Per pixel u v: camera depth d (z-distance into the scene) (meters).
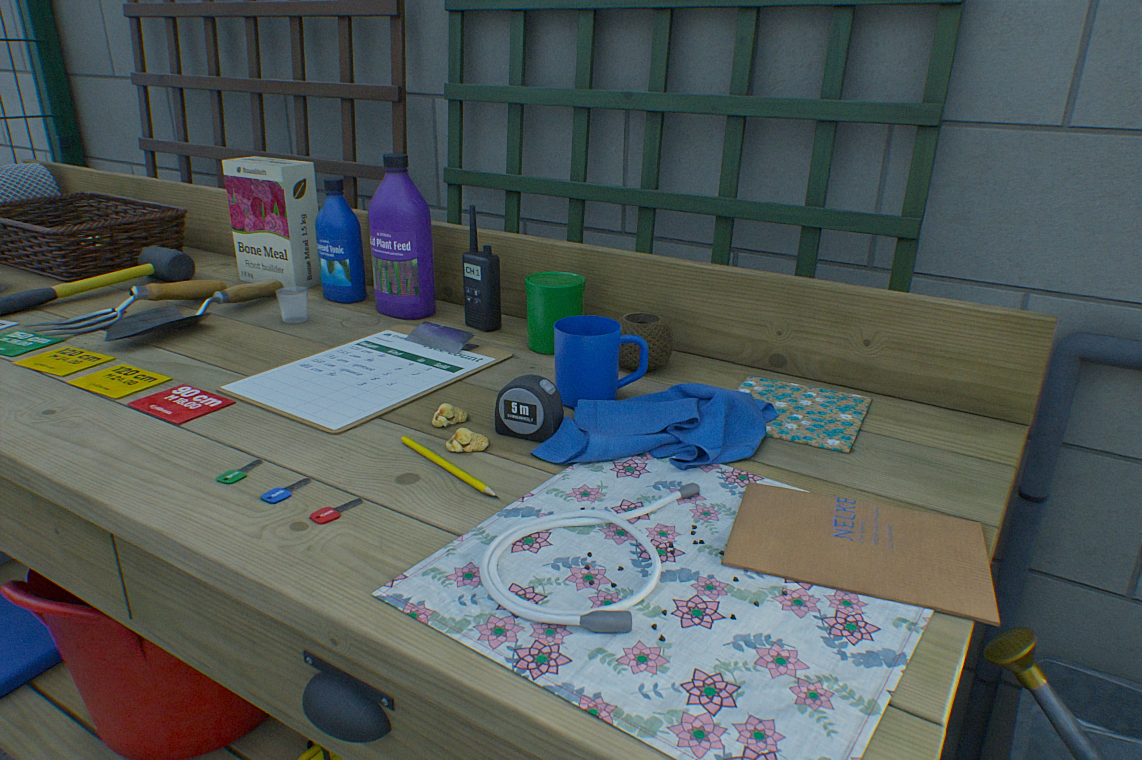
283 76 1.869
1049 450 1.202
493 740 0.596
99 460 0.840
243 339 1.190
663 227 1.476
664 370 1.100
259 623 0.727
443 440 0.894
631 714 0.527
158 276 1.450
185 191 1.668
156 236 1.561
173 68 1.972
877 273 1.301
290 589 0.645
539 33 1.488
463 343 1.144
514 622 0.610
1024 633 1.061
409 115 1.709
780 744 0.506
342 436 0.899
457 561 0.681
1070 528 1.267
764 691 0.548
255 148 1.887
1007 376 0.945
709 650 0.584
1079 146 1.108
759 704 0.537
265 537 0.713
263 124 1.865
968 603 0.636
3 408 0.955
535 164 1.580
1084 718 1.272
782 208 1.282
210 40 1.879
